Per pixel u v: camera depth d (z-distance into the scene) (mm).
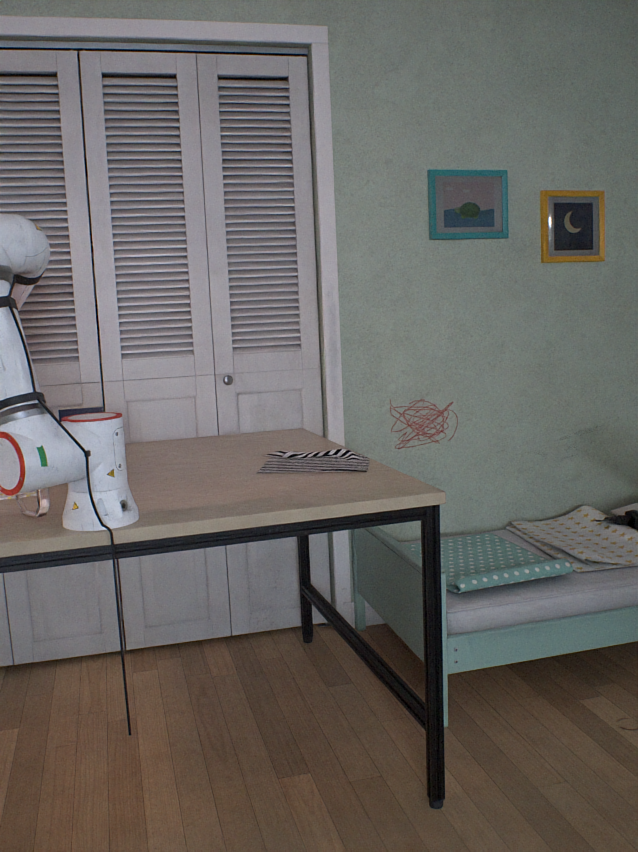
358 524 1731
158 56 2611
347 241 2815
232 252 2758
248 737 2249
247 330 2806
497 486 3088
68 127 2570
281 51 2709
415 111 2817
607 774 1986
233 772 2077
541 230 2991
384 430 2941
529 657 2306
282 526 1680
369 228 2829
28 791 2018
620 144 3036
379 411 2927
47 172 2582
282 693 2504
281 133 2748
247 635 2970
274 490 1858
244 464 2191
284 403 2871
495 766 2050
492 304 2985
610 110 3007
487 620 2287
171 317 2735
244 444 2522
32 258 1583
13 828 1867
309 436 2624
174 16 2573
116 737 2274
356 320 2861
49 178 2595
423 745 2168
